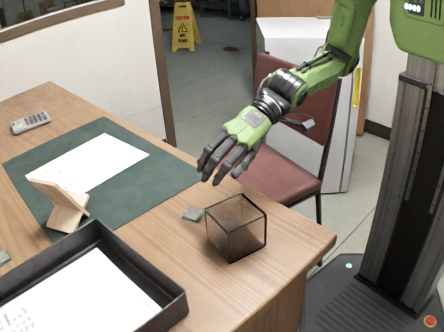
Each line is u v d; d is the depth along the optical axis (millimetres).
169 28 5727
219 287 597
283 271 616
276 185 1276
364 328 1008
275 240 681
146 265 593
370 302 1087
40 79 1674
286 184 1277
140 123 2229
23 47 1542
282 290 592
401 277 1017
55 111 1281
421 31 534
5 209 801
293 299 733
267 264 633
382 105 2344
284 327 770
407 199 907
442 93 718
